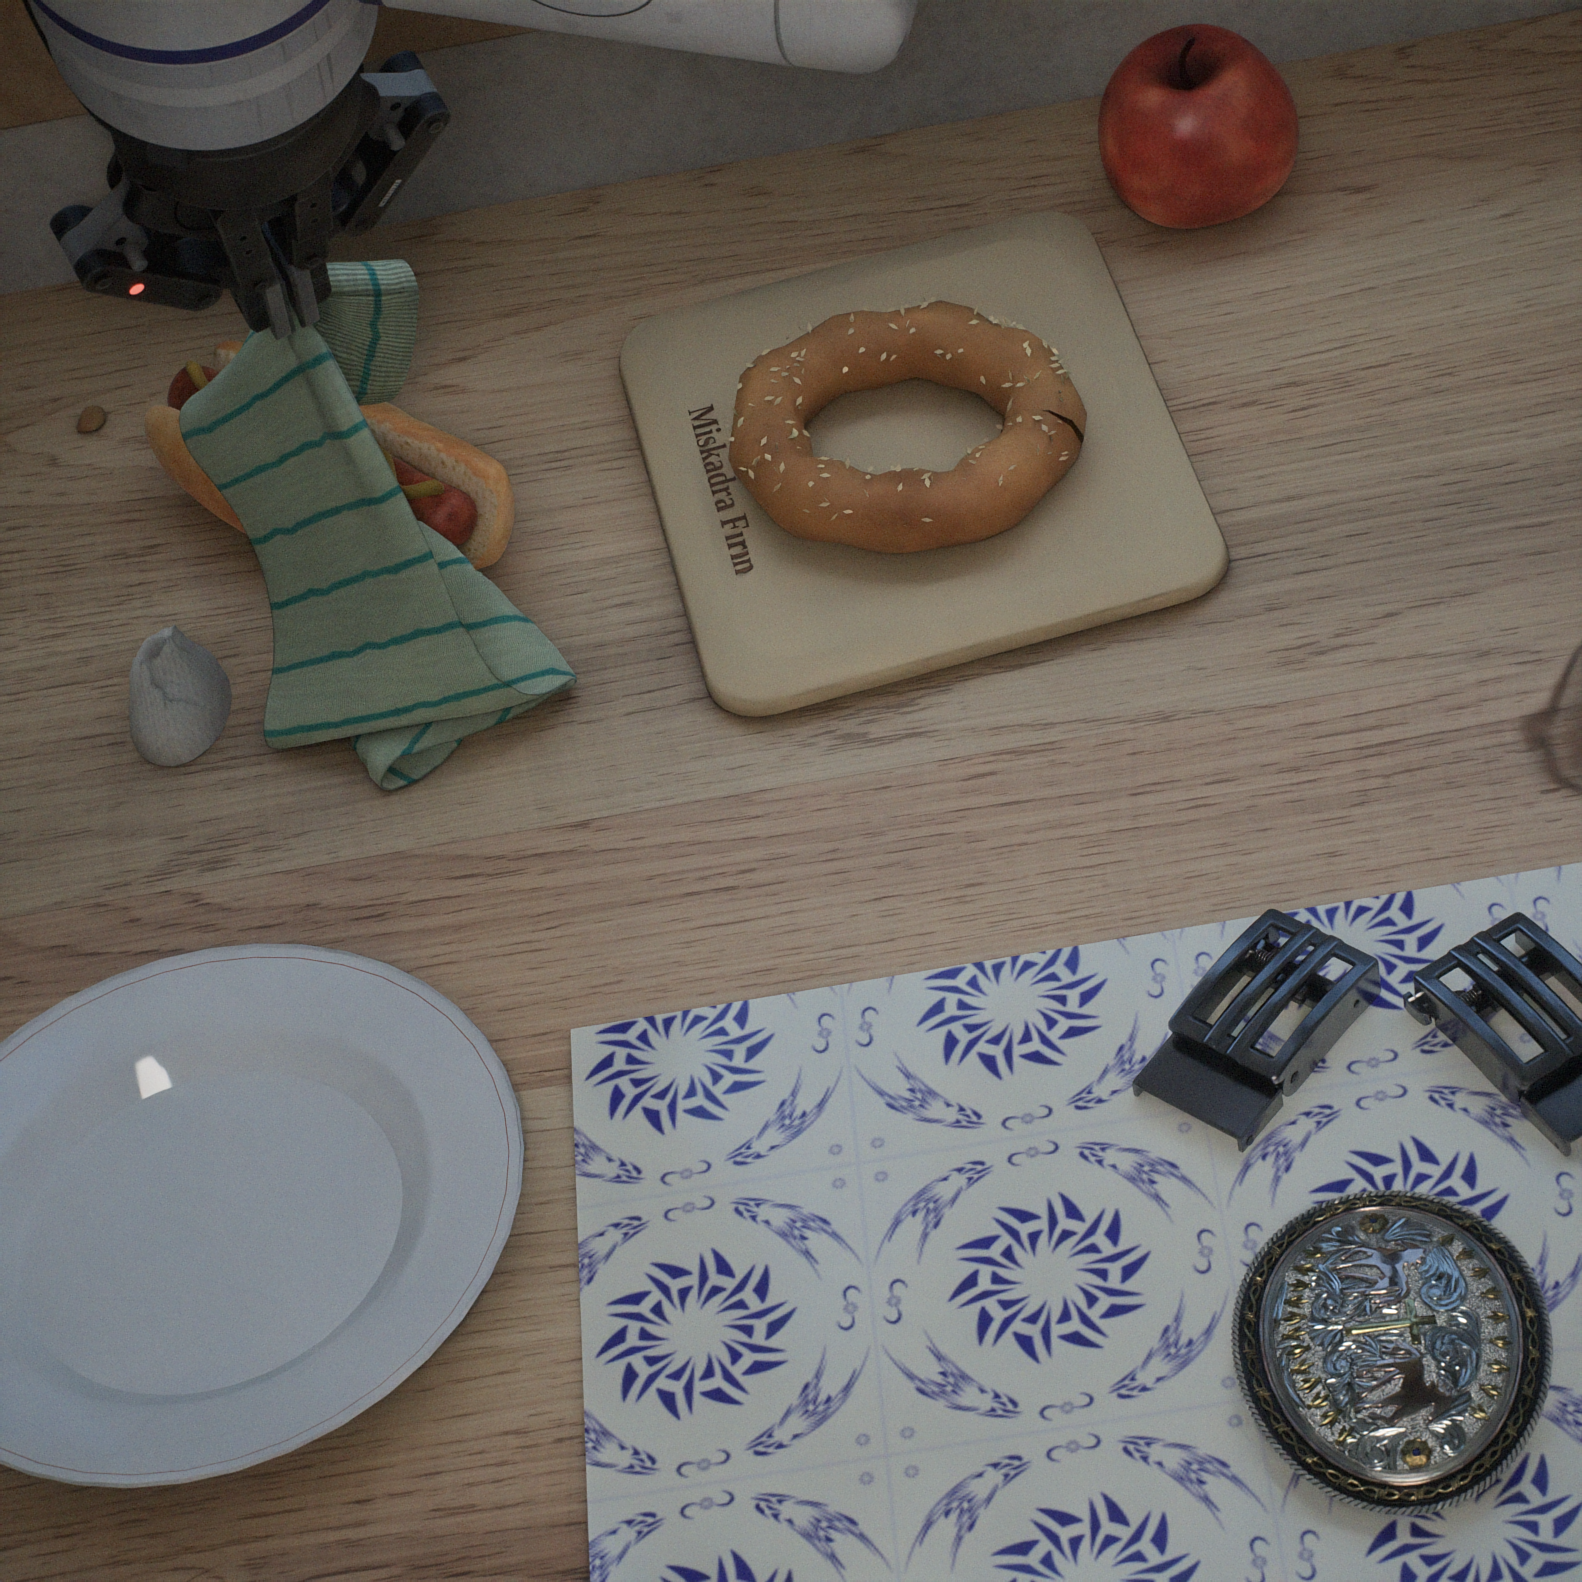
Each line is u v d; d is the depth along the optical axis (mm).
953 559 1333
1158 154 1410
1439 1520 1064
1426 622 1293
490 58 1512
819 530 1331
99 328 1516
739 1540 1097
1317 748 1264
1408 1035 1177
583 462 1417
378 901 1287
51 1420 1146
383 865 1298
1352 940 1206
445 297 1494
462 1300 1148
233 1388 1152
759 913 1256
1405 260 1416
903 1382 1124
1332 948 1184
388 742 1322
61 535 1437
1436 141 1458
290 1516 1130
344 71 1106
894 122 1547
